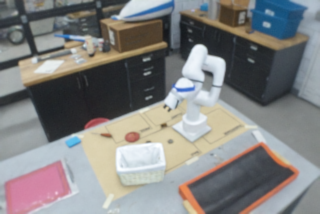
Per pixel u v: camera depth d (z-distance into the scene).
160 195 1.114
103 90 2.615
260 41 2.755
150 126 1.532
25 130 2.908
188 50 4.165
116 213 1.042
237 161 1.185
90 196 1.118
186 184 1.090
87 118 2.691
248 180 1.115
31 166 1.279
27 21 2.997
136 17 2.458
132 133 1.465
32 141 2.737
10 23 2.895
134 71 2.705
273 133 2.700
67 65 2.352
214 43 3.516
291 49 2.790
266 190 1.033
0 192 1.130
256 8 2.906
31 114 3.187
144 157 1.214
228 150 1.333
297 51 2.900
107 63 2.471
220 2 3.246
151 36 2.635
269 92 3.026
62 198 1.105
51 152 1.367
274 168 1.161
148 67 2.780
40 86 2.208
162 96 3.144
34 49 3.232
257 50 2.864
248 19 3.399
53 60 2.476
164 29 4.223
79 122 2.660
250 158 1.203
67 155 1.345
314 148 2.465
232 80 3.446
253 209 1.012
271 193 1.028
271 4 2.656
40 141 2.734
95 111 2.701
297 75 3.217
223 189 1.080
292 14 2.555
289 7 2.810
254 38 2.819
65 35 3.059
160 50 2.745
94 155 1.339
